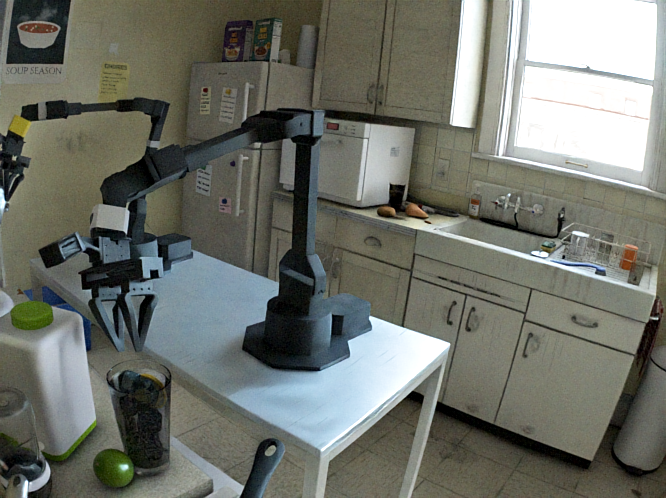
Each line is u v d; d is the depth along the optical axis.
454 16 2.179
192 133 2.940
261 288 1.217
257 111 2.561
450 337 2.174
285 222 2.735
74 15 2.238
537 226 2.392
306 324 0.875
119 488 0.542
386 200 2.651
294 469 1.850
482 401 2.104
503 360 2.018
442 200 2.737
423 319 2.252
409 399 2.458
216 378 0.791
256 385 0.787
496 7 2.339
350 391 0.801
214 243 2.938
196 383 0.782
